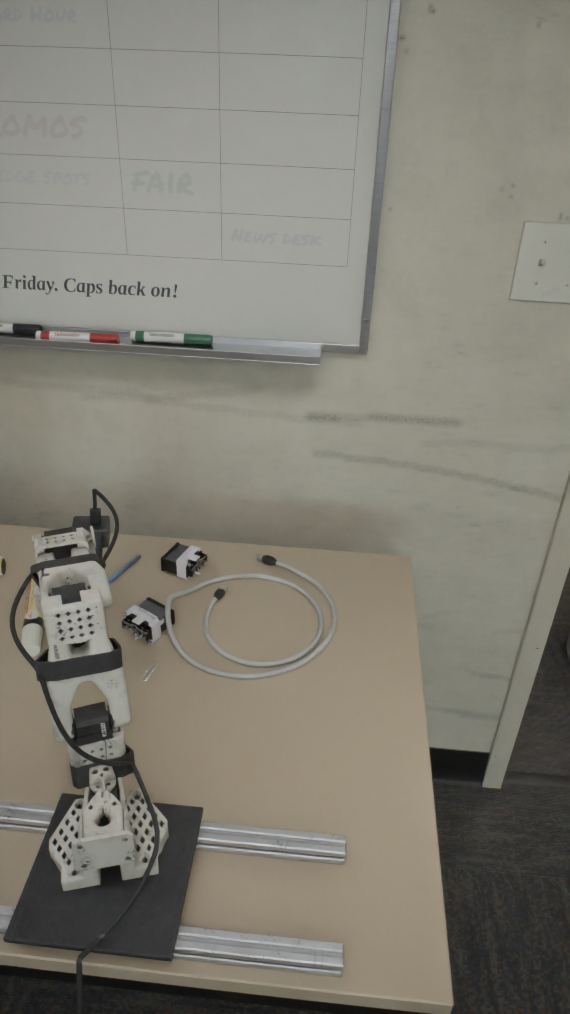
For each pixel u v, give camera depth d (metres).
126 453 1.303
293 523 1.353
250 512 1.348
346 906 0.669
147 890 0.649
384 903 0.672
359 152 0.994
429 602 1.427
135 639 0.961
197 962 0.623
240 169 1.019
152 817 0.659
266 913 0.661
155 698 0.877
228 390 1.218
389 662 0.943
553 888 1.491
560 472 1.246
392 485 1.290
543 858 1.547
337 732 0.842
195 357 1.102
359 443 1.251
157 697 0.879
